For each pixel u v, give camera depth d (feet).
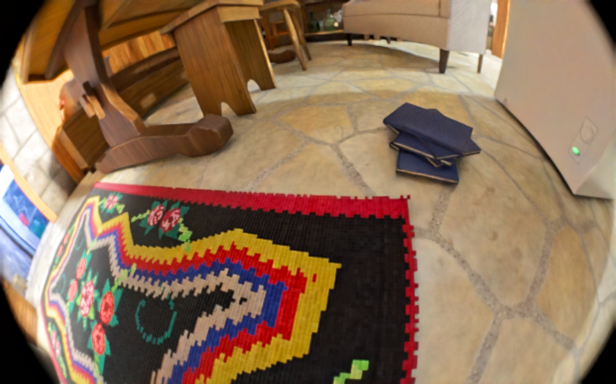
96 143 2.439
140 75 1.633
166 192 1.370
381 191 1.110
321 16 6.985
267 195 1.182
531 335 0.326
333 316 0.672
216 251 0.944
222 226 1.058
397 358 0.500
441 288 0.676
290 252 0.904
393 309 0.650
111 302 0.669
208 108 2.119
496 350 0.380
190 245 0.983
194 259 0.916
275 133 1.733
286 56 4.155
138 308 0.680
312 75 2.990
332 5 6.482
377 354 0.531
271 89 2.749
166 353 0.525
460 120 1.563
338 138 1.536
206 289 0.792
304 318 0.679
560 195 0.742
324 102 2.077
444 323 0.565
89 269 0.835
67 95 1.622
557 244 0.547
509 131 1.376
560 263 0.464
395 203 0.990
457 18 1.828
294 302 0.733
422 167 1.097
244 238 0.987
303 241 0.937
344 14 4.566
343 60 3.674
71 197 2.076
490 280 0.620
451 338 0.509
